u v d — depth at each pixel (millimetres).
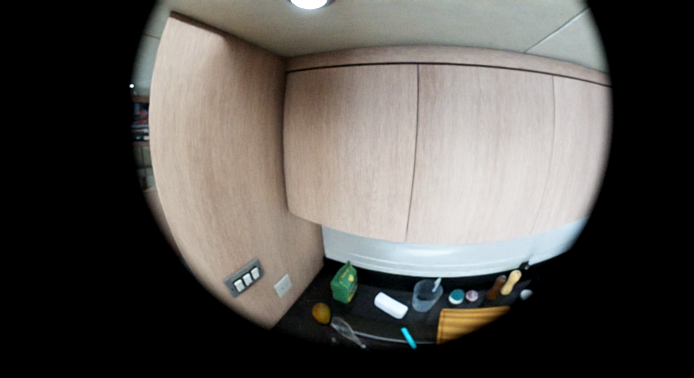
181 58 167
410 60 376
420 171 361
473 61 336
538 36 208
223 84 274
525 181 283
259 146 384
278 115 459
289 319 259
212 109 250
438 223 340
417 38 339
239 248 251
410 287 499
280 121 468
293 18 259
